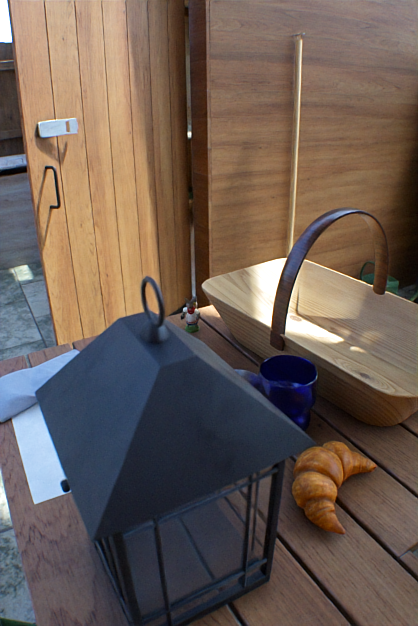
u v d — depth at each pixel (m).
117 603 0.418
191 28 1.705
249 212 2.078
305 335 0.892
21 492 0.548
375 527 0.493
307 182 2.175
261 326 0.728
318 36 1.864
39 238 1.407
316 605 0.412
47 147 1.334
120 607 0.414
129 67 1.526
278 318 0.684
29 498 0.540
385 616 0.396
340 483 0.524
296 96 1.893
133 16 1.466
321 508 0.489
